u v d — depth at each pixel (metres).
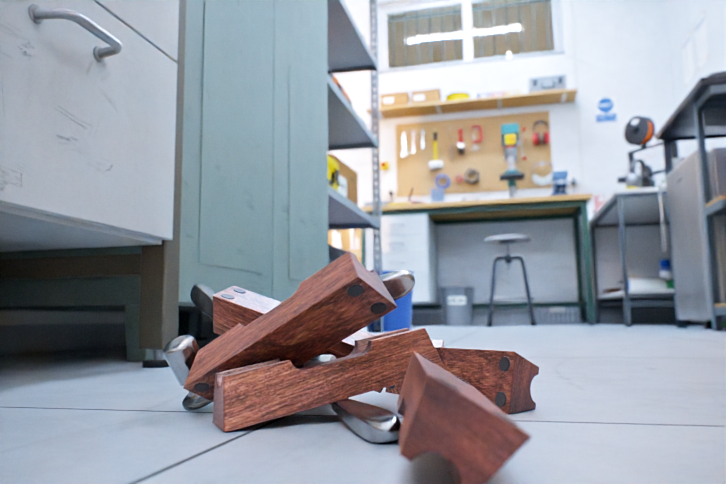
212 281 1.104
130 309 0.962
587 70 4.658
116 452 0.297
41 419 0.401
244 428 0.358
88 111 0.675
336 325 0.380
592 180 4.549
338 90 2.145
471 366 0.436
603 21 4.674
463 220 4.656
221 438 0.329
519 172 4.672
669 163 2.786
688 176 2.414
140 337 0.833
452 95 4.658
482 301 4.635
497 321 4.578
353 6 5.199
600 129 4.581
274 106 1.443
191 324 1.865
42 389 0.580
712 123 2.569
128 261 0.858
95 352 1.266
